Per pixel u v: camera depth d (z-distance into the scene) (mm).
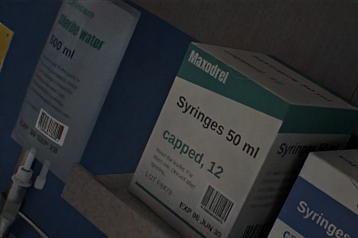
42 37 1162
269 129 706
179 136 771
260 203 747
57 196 1140
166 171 780
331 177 676
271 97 705
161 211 783
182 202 767
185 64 769
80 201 774
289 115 700
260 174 717
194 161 758
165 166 781
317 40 890
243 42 950
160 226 766
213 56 747
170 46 1017
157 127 789
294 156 748
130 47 1058
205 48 762
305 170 692
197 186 755
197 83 759
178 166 770
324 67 884
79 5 860
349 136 814
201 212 752
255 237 777
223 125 738
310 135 750
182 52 1005
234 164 729
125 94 1062
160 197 784
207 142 749
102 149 1087
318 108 733
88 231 1103
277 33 921
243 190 723
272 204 766
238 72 729
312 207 687
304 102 718
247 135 721
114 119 1074
